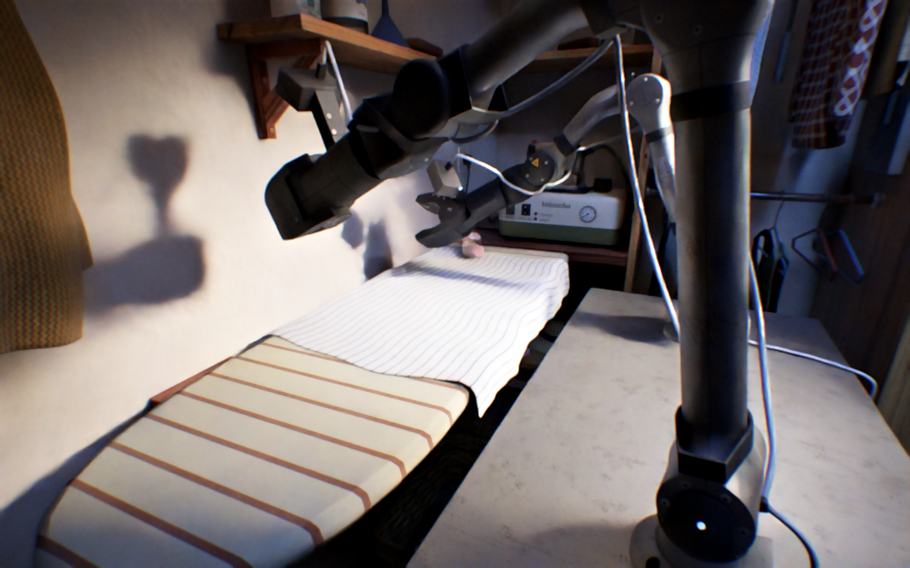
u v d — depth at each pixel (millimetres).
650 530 414
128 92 561
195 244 670
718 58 263
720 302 308
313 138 870
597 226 1302
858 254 1287
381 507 1324
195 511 399
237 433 503
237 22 639
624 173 1362
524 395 661
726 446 330
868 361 1154
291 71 534
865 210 1281
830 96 1087
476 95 391
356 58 835
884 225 1167
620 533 433
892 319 1072
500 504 468
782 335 849
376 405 553
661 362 753
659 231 1719
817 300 1535
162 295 634
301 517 392
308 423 519
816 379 699
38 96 399
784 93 1444
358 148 476
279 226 594
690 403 342
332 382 604
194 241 668
